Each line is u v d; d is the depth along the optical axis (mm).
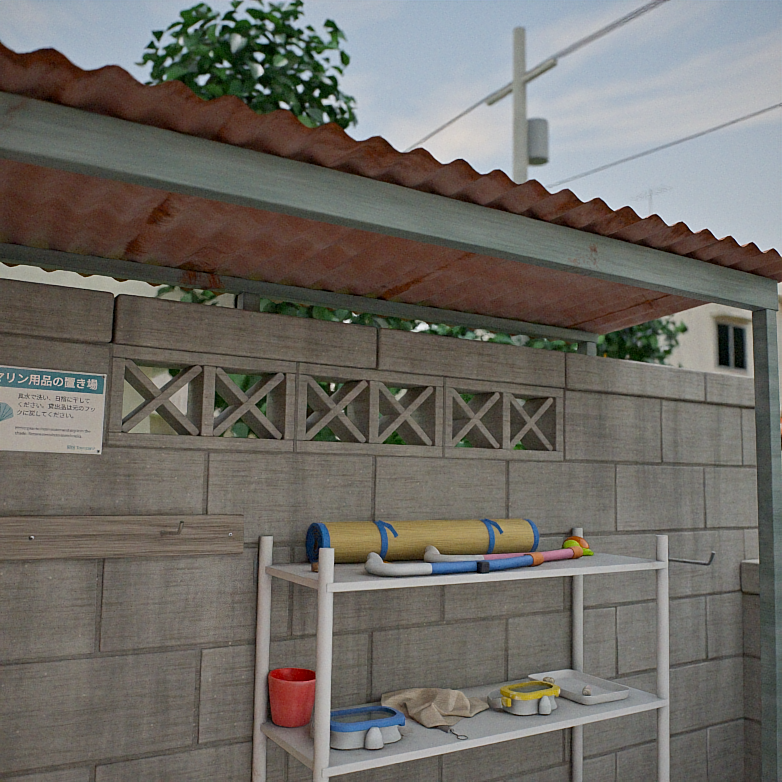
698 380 2434
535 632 2026
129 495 1523
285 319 1714
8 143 969
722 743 2379
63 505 1458
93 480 1490
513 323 2127
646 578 2260
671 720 2267
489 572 1587
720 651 2407
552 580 2071
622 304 2046
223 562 1610
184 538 1552
